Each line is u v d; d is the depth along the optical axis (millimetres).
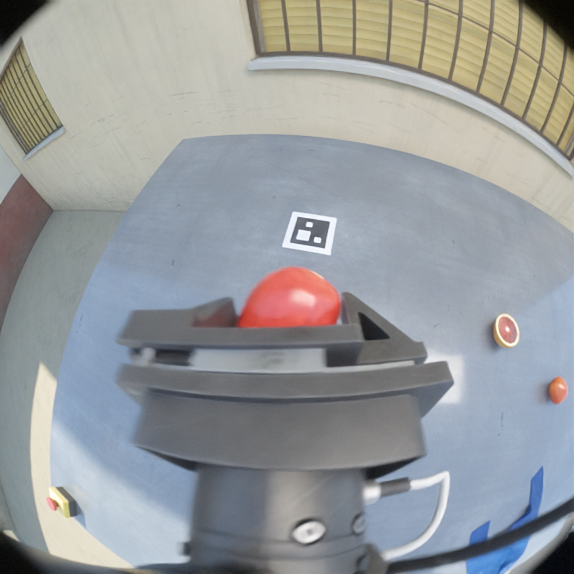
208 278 464
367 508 266
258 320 112
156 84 704
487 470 246
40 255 1895
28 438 983
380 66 516
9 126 706
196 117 891
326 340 69
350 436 50
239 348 72
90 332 439
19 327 1504
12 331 1496
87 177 1456
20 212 1645
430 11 246
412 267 436
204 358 71
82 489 271
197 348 74
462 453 278
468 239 452
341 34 490
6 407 1091
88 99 719
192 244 503
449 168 558
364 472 85
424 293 412
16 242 1701
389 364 69
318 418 55
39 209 1979
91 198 1773
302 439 51
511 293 386
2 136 722
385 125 727
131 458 322
